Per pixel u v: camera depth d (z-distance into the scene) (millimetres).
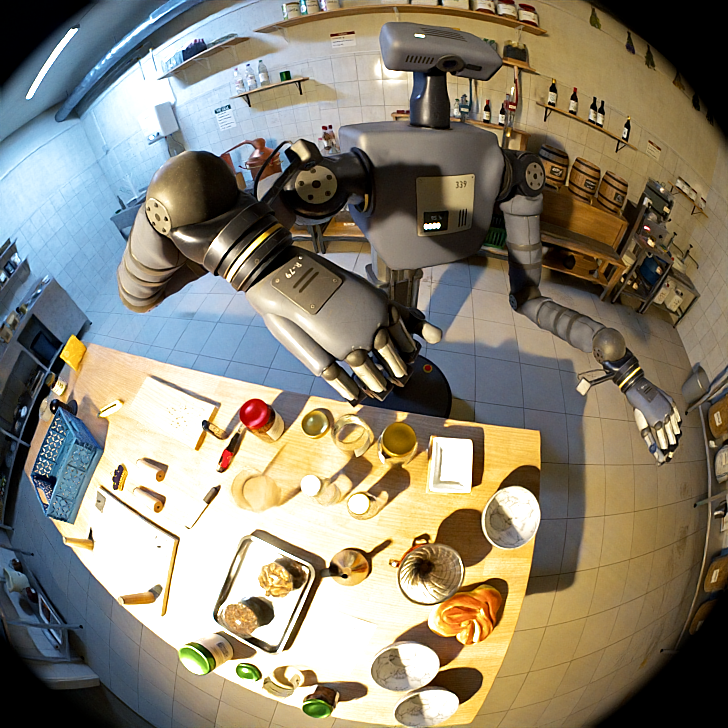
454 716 177
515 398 1467
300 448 605
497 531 439
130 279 239
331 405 656
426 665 282
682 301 1342
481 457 541
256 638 355
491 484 504
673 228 1108
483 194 415
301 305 175
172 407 678
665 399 218
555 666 465
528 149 1491
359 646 343
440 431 589
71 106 906
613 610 538
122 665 518
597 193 1466
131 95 1322
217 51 1086
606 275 1776
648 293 1520
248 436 632
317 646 347
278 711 545
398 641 342
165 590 401
